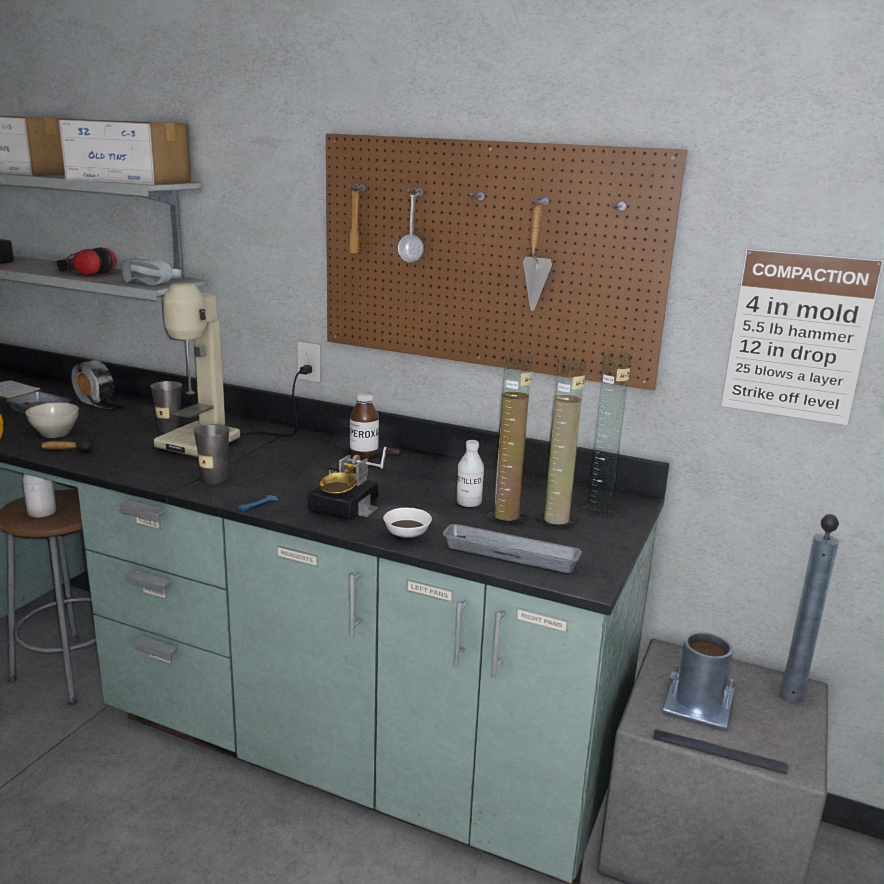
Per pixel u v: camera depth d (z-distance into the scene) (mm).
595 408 2316
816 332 2027
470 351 2390
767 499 2201
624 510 2212
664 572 2381
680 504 2301
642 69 2010
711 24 1923
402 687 2080
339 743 2229
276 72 2397
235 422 2743
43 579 3194
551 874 2069
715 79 1954
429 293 2387
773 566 2249
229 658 2305
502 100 2165
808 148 1920
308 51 2339
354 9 2250
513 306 2297
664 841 2091
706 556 2316
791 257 1999
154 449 2488
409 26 2204
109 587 2414
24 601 3129
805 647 2127
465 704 2016
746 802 1964
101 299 2925
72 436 2563
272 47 2379
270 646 2223
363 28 2255
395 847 2264
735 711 2140
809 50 1862
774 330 2064
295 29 2334
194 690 2401
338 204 2418
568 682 1878
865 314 1972
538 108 2135
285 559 2108
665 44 1974
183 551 2247
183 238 2705
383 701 2120
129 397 2946
